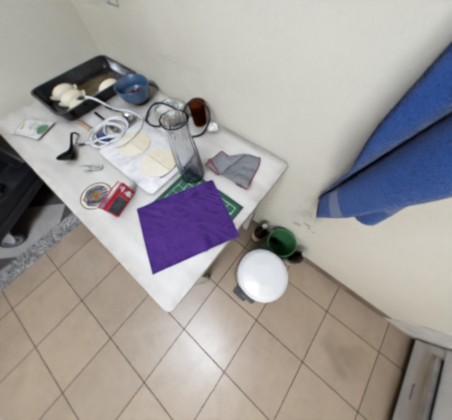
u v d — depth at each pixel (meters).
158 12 0.458
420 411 0.712
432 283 0.550
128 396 0.888
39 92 0.682
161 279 0.413
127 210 0.492
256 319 1.015
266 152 0.568
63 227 1.284
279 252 1.139
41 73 0.714
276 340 0.970
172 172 0.530
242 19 0.346
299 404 0.861
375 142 0.270
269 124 0.497
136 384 0.906
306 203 0.663
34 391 0.904
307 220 0.750
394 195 0.288
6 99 0.682
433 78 0.194
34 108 0.690
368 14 0.243
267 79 0.404
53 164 0.568
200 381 0.905
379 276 0.714
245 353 0.949
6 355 0.971
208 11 0.376
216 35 0.404
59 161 0.573
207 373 0.918
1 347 0.987
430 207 0.382
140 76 0.661
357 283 0.891
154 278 0.414
